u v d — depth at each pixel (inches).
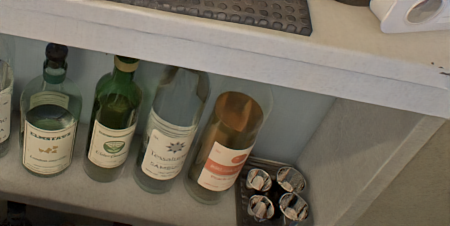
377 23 19.98
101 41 20.45
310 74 20.02
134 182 32.58
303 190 31.29
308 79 20.20
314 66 19.73
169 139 28.43
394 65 18.84
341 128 29.19
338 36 19.21
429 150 32.77
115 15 19.18
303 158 33.46
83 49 30.77
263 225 30.83
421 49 19.23
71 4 19.13
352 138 27.82
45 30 20.49
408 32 19.81
